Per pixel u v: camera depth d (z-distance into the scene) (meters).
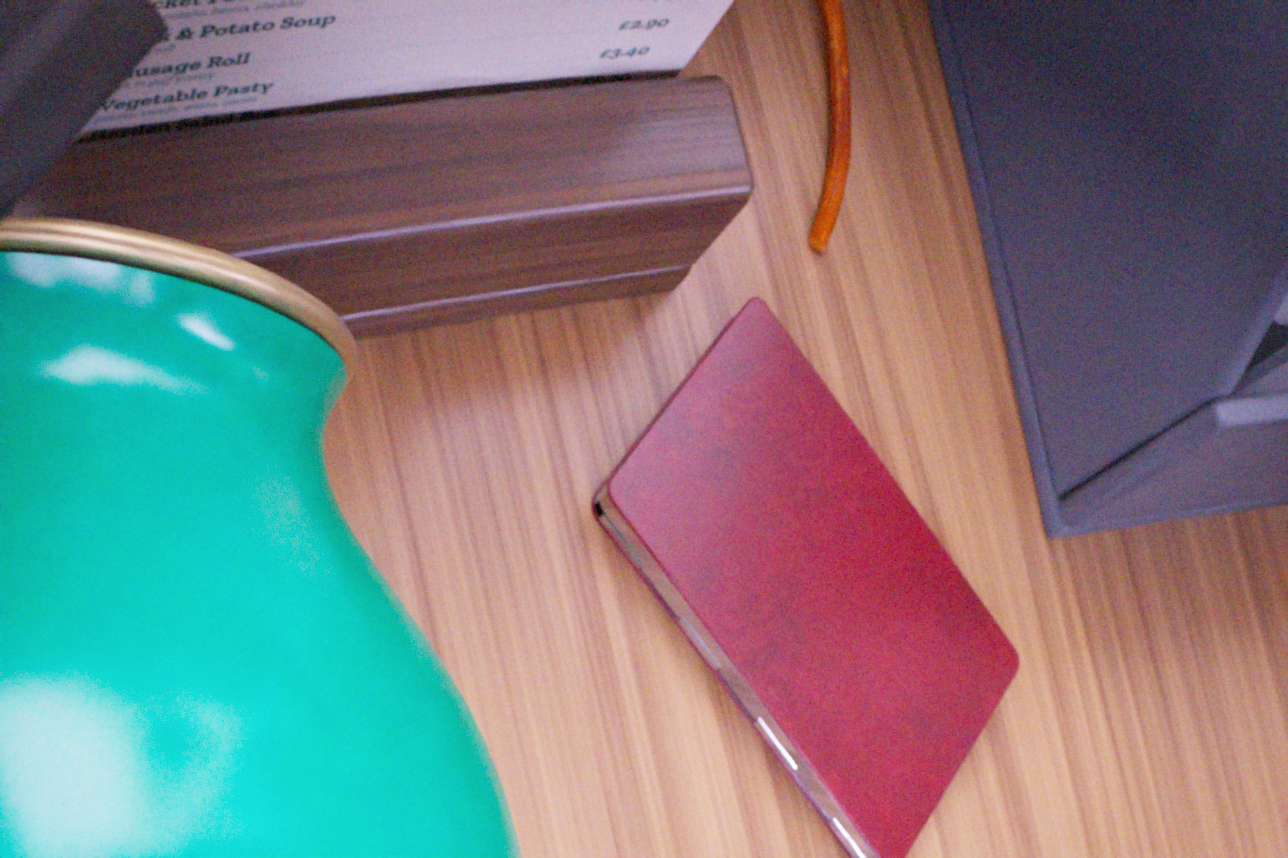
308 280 0.369
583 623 0.420
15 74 0.060
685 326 0.442
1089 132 0.437
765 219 0.456
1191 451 0.424
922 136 0.479
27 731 0.216
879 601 0.439
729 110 0.401
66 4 0.065
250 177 0.355
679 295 0.443
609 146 0.388
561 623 0.418
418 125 0.371
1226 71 0.394
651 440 0.421
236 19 0.332
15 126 0.059
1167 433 0.429
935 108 0.483
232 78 0.350
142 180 0.347
